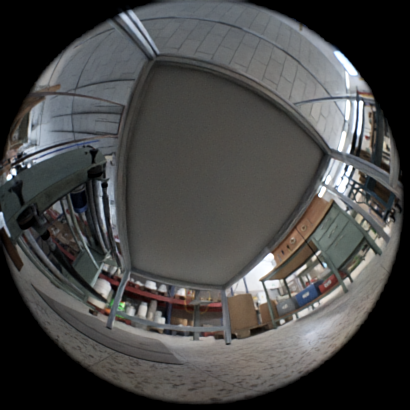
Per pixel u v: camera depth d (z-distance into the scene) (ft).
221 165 1.718
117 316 4.934
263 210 2.109
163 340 2.323
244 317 3.682
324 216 2.872
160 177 1.806
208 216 2.166
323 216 2.869
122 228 2.149
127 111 1.150
